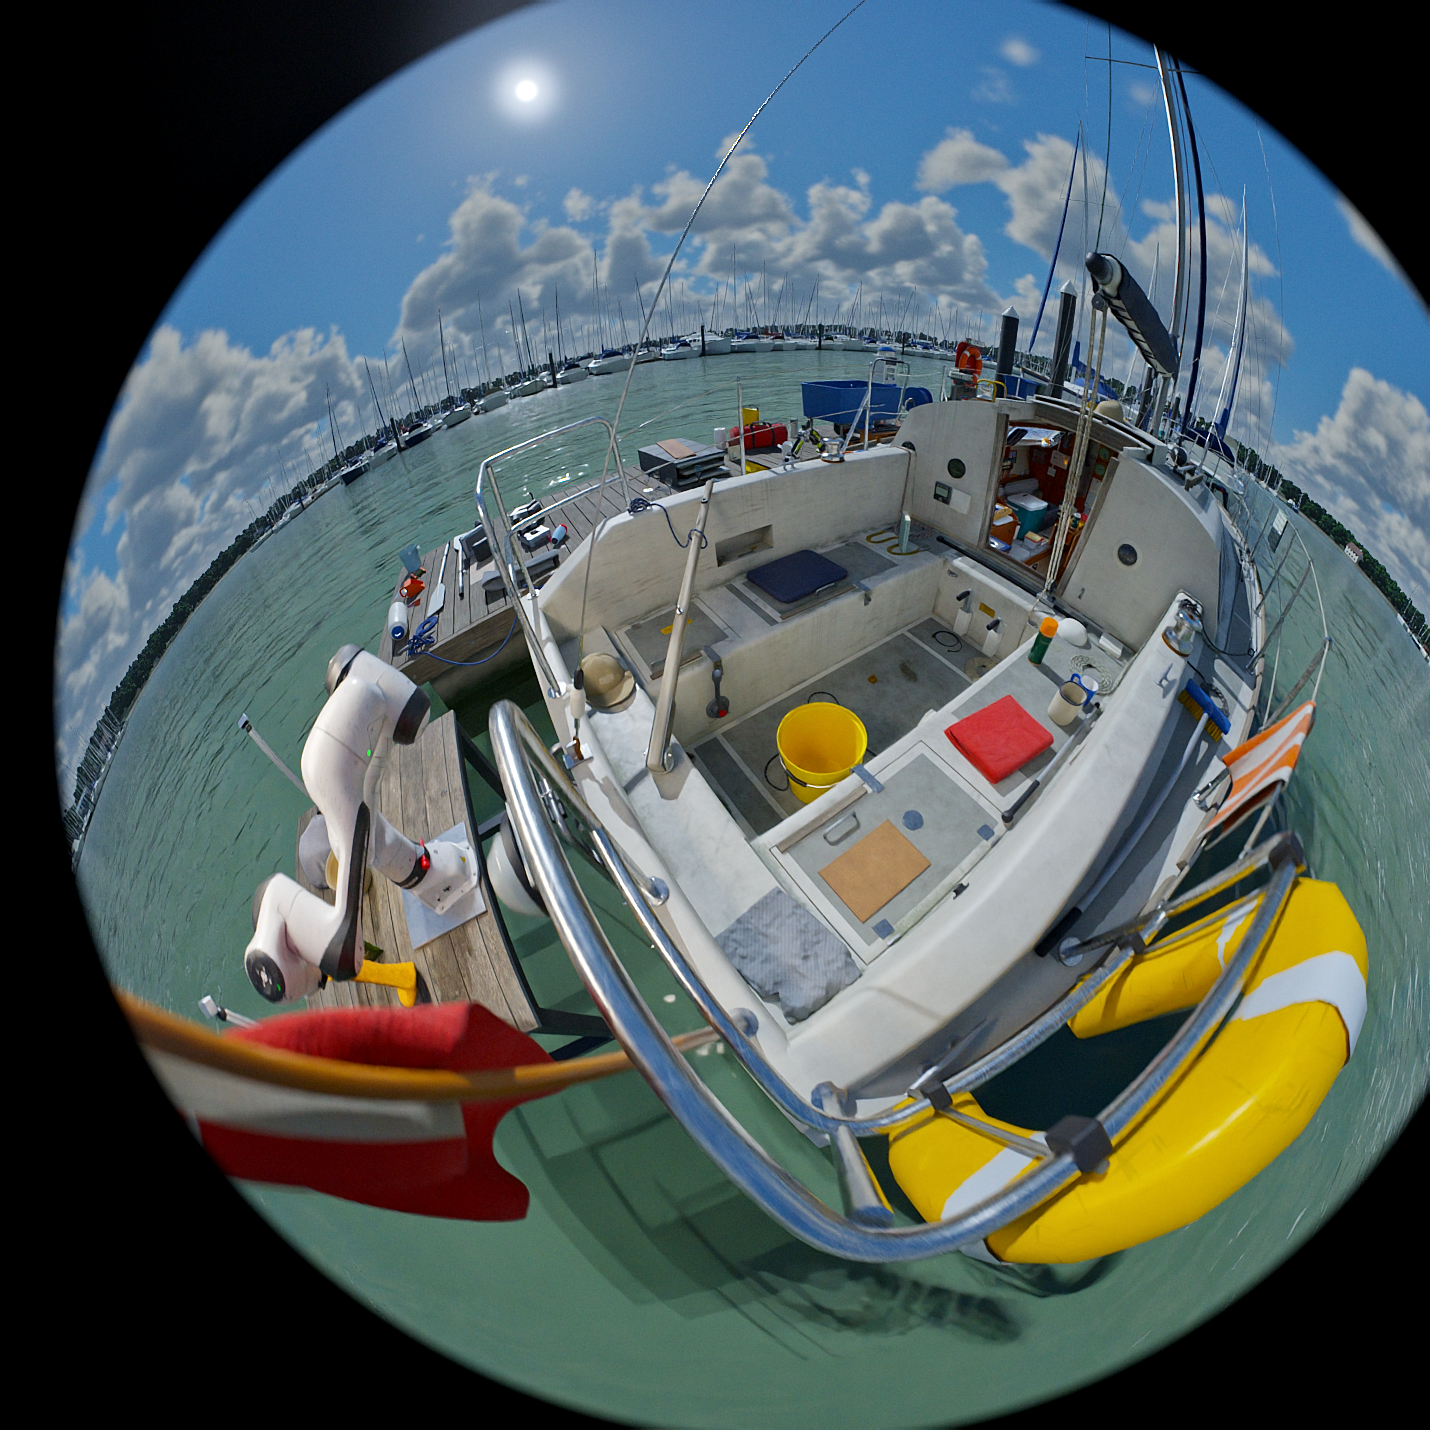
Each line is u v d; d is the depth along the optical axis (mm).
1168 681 875
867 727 1776
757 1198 96
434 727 1091
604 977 171
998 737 1225
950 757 1237
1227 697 1048
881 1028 529
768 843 1061
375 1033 92
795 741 1555
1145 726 773
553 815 921
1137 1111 96
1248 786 446
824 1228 83
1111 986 389
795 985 780
